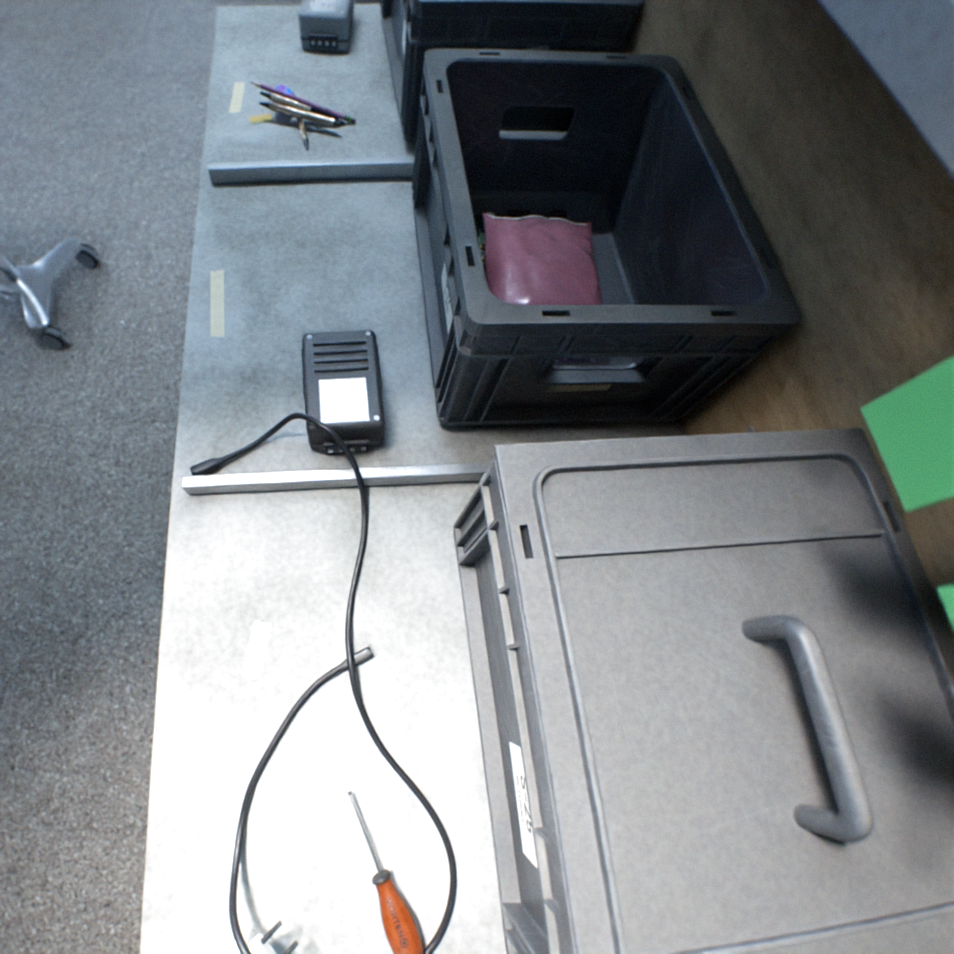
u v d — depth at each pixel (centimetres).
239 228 61.3
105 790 112.2
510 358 39.4
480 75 48.1
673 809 24.3
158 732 41.5
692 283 45.6
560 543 29.1
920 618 27.2
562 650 26.9
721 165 41.8
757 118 39.0
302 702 41.8
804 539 28.9
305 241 60.6
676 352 39.2
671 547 28.6
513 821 36.5
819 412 35.9
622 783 24.7
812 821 22.9
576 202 61.1
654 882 23.2
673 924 22.5
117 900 104.7
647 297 52.8
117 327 157.2
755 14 37.7
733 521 29.6
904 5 15.8
